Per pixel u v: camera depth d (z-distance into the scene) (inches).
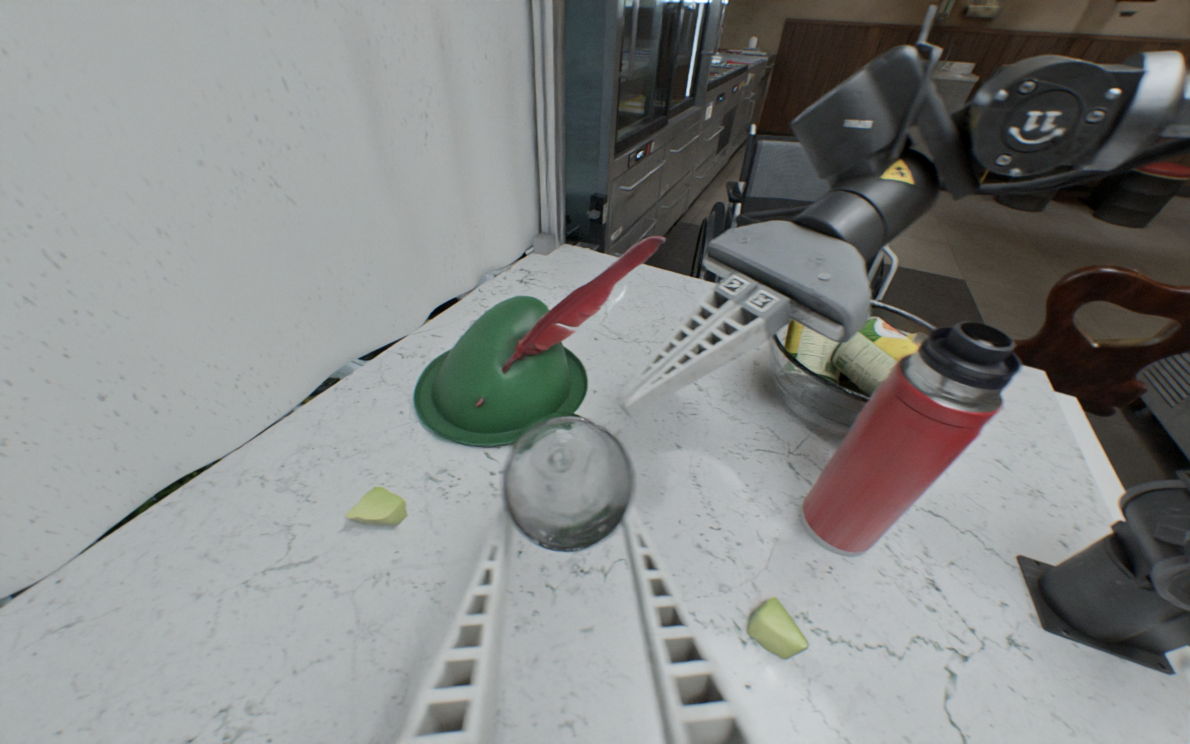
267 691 13.44
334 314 23.60
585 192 66.85
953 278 106.77
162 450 18.17
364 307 24.81
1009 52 165.55
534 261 36.52
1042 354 32.61
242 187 17.88
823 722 13.38
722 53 182.77
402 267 25.72
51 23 12.16
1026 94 8.99
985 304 97.42
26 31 11.81
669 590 5.89
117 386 16.10
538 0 27.62
